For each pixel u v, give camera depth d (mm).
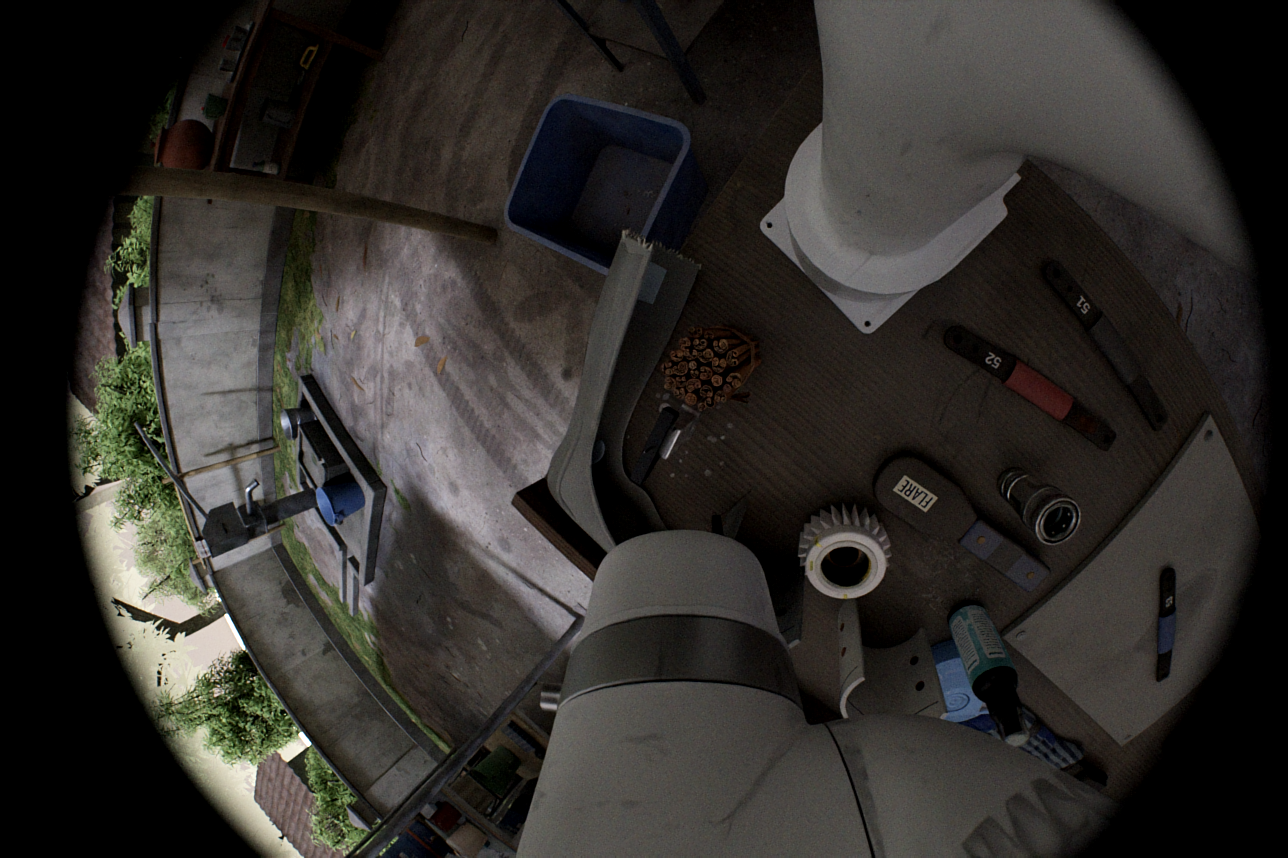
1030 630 260
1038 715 271
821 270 217
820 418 308
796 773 57
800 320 297
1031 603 264
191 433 1943
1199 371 168
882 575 266
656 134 822
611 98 1049
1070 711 254
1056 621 249
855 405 295
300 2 973
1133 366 192
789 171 210
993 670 206
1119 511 220
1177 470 184
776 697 81
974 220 178
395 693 3055
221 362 1988
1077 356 220
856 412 296
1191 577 180
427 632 2228
